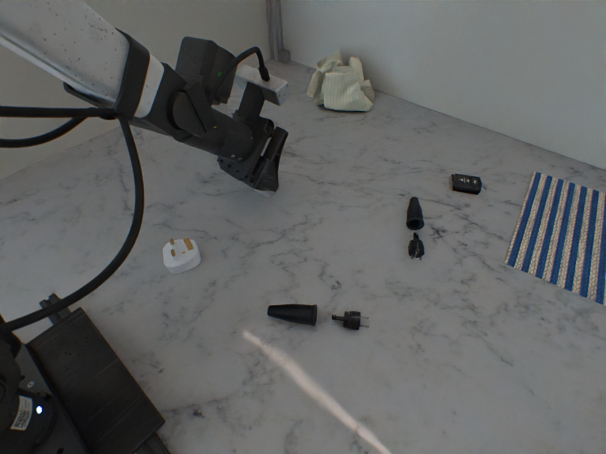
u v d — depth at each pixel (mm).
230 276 460
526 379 363
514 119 649
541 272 452
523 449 320
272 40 923
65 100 629
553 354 381
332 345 392
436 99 732
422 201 554
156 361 384
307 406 349
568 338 393
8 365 247
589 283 439
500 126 675
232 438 331
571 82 556
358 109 741
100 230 523
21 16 197
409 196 562
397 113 745
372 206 548
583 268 455
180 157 649
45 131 630
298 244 497
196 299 437
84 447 302
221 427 338
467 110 700
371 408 347
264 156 483
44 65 232
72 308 432
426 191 570
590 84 541
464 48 634
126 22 641
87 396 335
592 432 329
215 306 430
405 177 596
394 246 491
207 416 345
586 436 327
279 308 404
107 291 448
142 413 324
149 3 654
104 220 538
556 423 334
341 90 727
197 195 574
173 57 746
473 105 686
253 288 447
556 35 534
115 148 674
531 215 524
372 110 756
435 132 691
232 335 403
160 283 455
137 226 243
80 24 228
